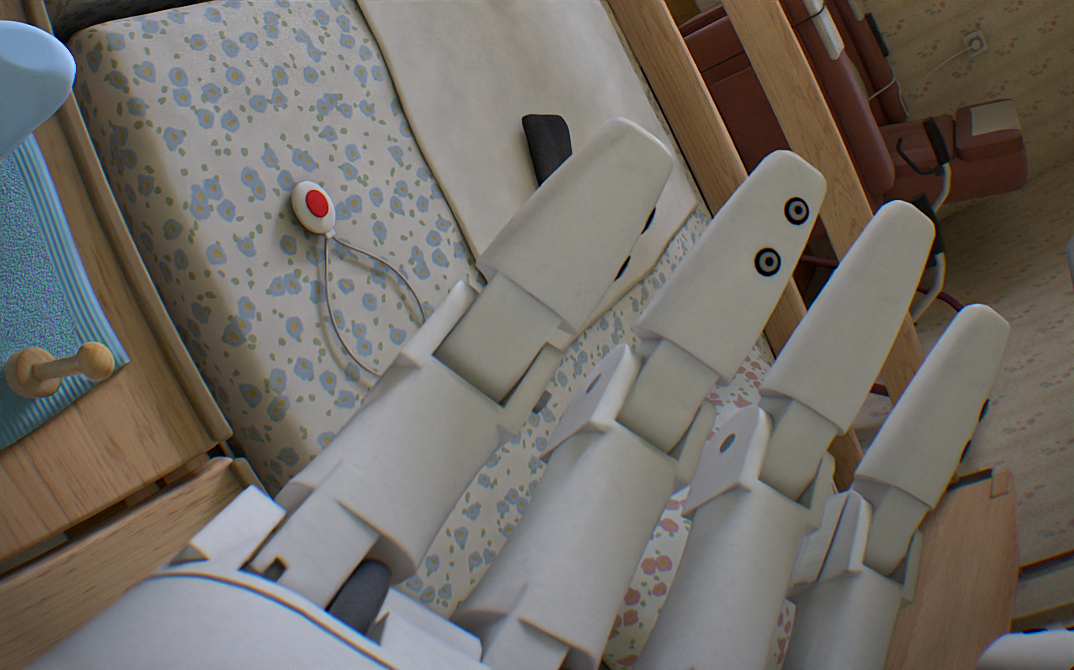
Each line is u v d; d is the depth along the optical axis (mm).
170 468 280
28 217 283
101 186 314
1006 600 702
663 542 688
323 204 665
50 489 232
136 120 582
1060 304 1571
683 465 73
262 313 588
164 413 292
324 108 738
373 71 808
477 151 872
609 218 83
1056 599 694
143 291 307
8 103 224
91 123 605
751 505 71
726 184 1277
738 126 2189
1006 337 85
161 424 288
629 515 65
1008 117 2058
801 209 89
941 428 79
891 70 2719
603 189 84
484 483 664
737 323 83
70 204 305
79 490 242
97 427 264
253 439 565
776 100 1206
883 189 2005
